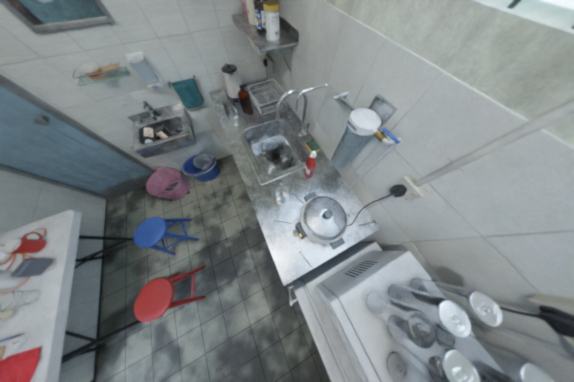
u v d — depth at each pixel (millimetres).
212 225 1627
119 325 1248
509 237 357
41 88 875
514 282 381
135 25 840
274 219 798
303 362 1162
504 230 361
